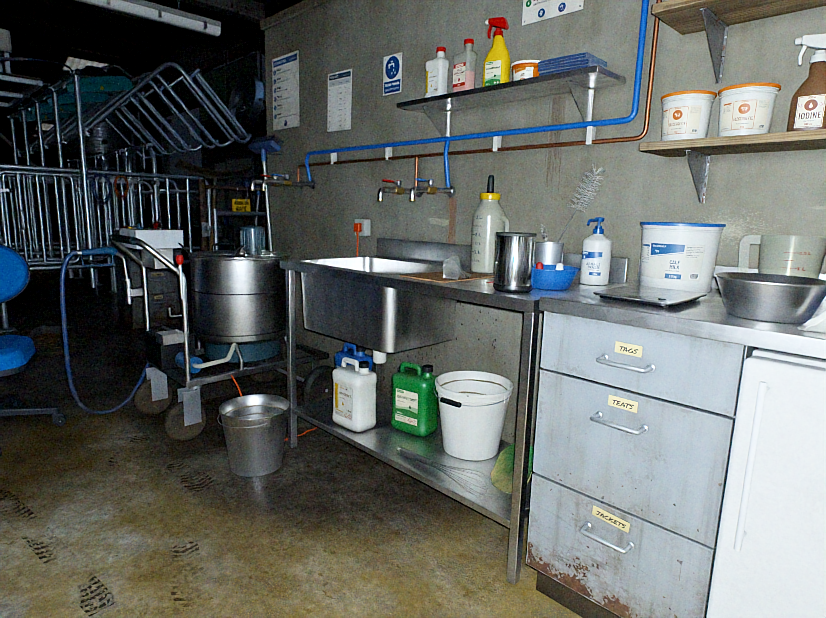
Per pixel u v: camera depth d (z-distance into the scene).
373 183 2.682
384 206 2.642
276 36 3.170
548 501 1.422
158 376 2.758
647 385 1.194
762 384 0.949
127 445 2.440
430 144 2.376
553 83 1.748
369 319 1.999
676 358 1.142
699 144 1.398
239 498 2.020
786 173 1.448
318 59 2.899
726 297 1.134
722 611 1.082
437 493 2.094
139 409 2.731
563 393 1.352
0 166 4.353
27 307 5.587
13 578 1.557
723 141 1.358
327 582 1.576
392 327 1.947
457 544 1.774
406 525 1.874
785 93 1.430
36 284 7.176
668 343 1.151
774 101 1.368
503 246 1.509
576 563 1.380
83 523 1.835
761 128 1.368
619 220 1.796
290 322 2.350
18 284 2.635
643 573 1.249
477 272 2.041
